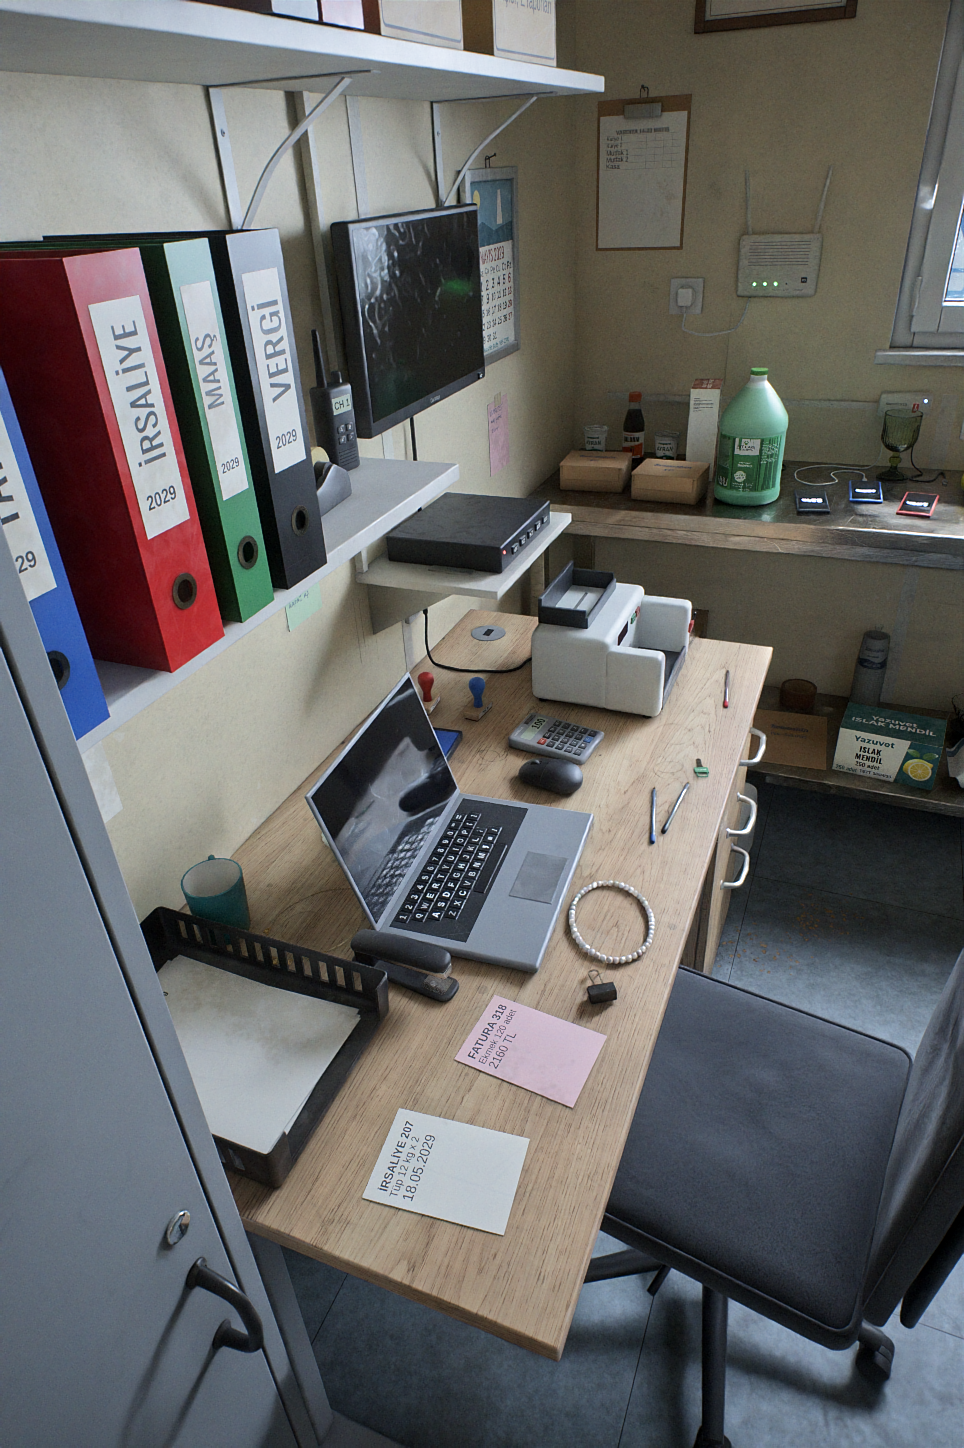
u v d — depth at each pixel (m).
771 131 2.079
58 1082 0.493
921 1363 1.410
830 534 1.999
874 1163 1.207
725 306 2.299
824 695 2.701
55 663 0.680
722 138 2.121
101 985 0.511
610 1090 1.002
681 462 2.232
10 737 0.426
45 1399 0.525
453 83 1.236
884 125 1.997
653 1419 1.365
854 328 2.216
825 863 2.398
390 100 1.448
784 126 2.065
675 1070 1.346
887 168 2.033
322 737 1.580
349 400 1.221
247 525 0.834
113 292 0.648
